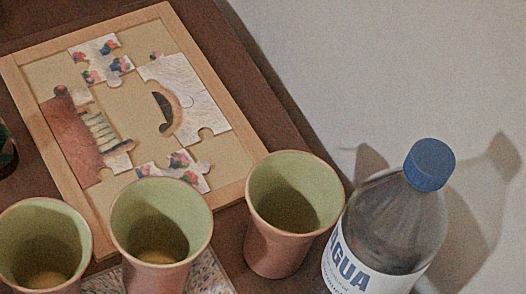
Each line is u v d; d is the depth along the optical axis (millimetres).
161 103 927
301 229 849
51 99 908
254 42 1032
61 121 896
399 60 770
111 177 878
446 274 828
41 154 879
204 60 965
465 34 671
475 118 700
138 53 963
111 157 884
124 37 972
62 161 872
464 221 768
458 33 678
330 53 878
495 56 647
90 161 877
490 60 655
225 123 926
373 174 889
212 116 928
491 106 675
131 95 932
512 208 697
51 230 741
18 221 721
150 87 942
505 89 651
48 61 939
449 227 794
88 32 961
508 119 661
